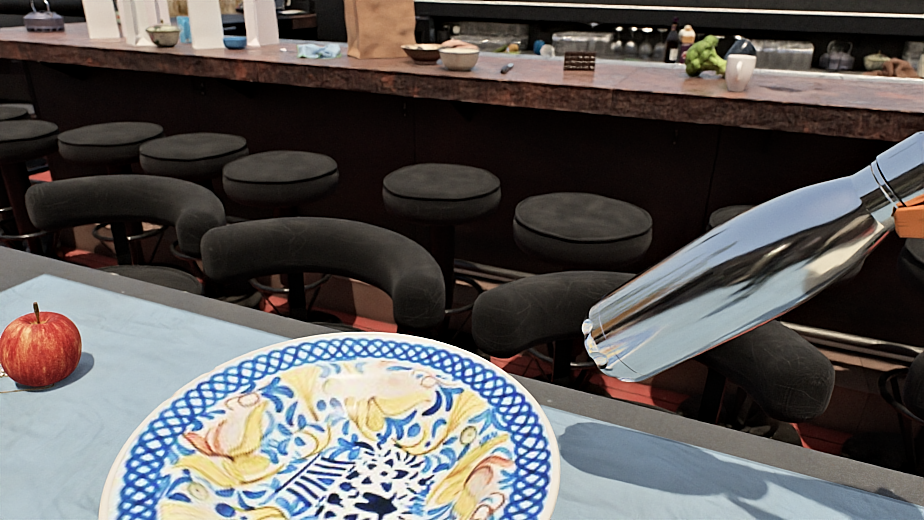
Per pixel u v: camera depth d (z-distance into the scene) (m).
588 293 0.994
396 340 0.663
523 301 0.954
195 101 3.139
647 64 2.641
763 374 0.844
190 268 3.214
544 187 2.577
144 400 0.661
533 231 1.807
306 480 0.541
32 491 0.545
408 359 0.642
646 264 2.526
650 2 4.309
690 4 4.220
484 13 4.628
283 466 0.555
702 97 1.967
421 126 2.695
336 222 1.220
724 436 0.625
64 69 3.254
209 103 3.104
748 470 0.581
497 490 0.484
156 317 0.819
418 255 1.085
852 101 1.894
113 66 2.888
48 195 1.383
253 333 0.786
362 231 1.186
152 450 0.512
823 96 1.968
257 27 3.006
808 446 2.131
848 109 1.828
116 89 3.314
